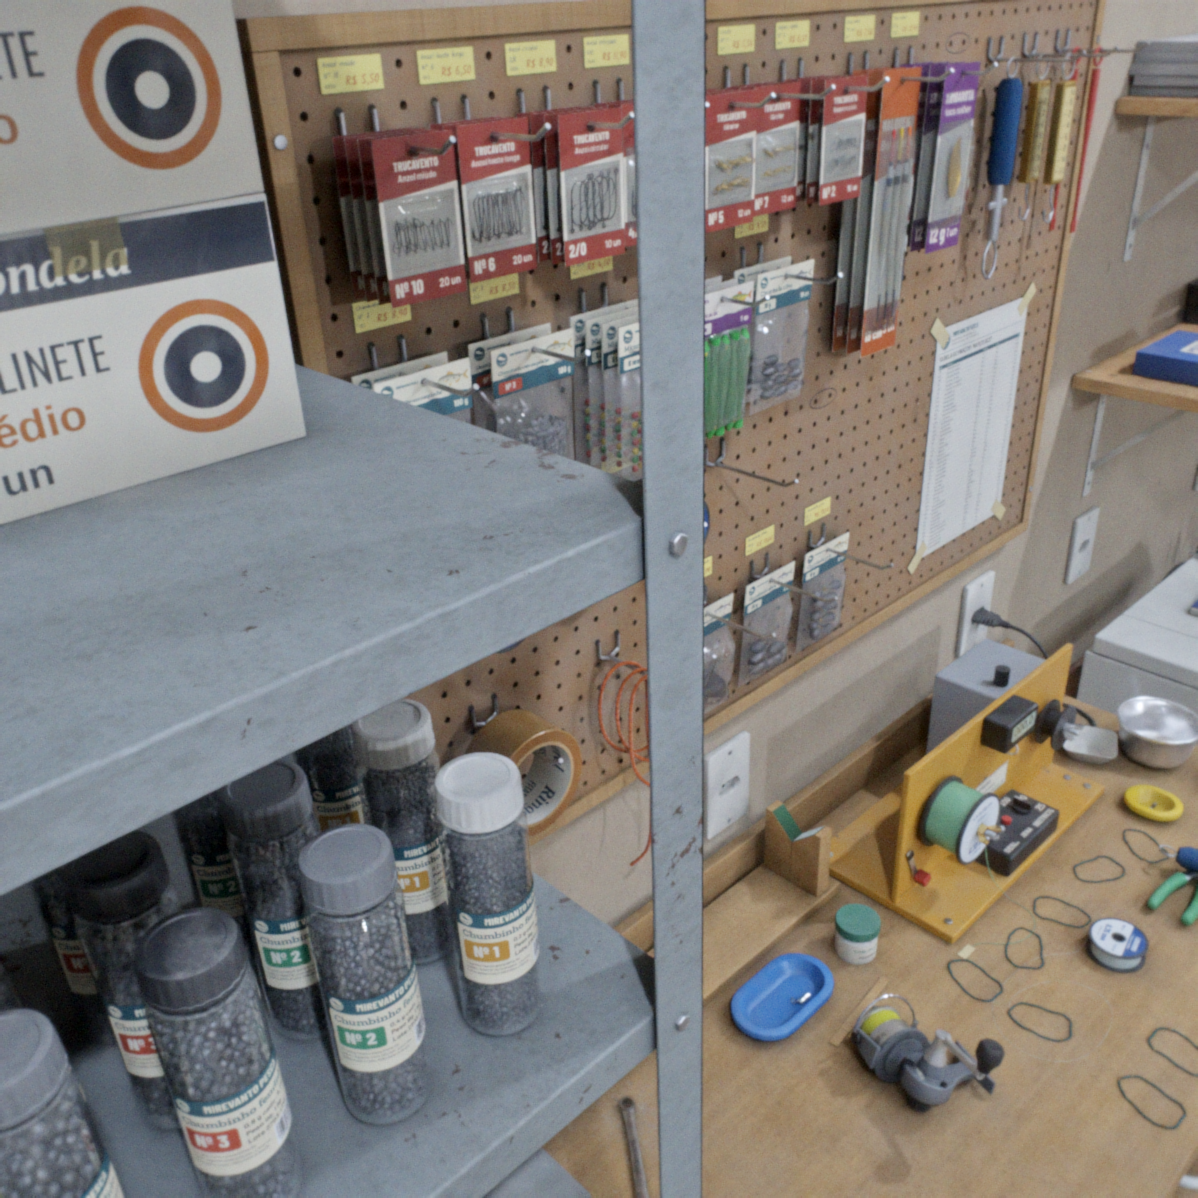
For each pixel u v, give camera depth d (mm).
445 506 479
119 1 443
